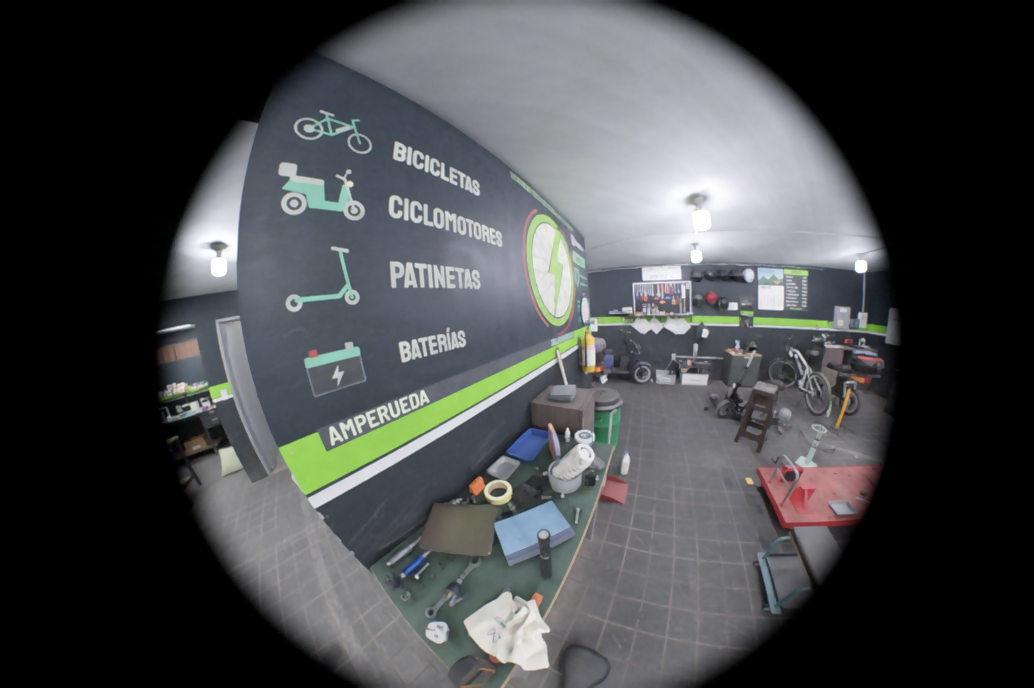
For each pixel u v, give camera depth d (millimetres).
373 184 363
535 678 281
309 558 618
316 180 238
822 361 1574
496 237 841
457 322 688
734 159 523
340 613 387
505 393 947
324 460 310
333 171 264
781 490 692
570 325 1733
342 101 194
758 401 1329
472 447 758
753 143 370
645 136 580
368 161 328
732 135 390
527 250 1076
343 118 221
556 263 1442
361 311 406
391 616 485
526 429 1129
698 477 1310
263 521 675
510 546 440
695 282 3079
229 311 912
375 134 312
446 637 191
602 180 1009
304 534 776
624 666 275
